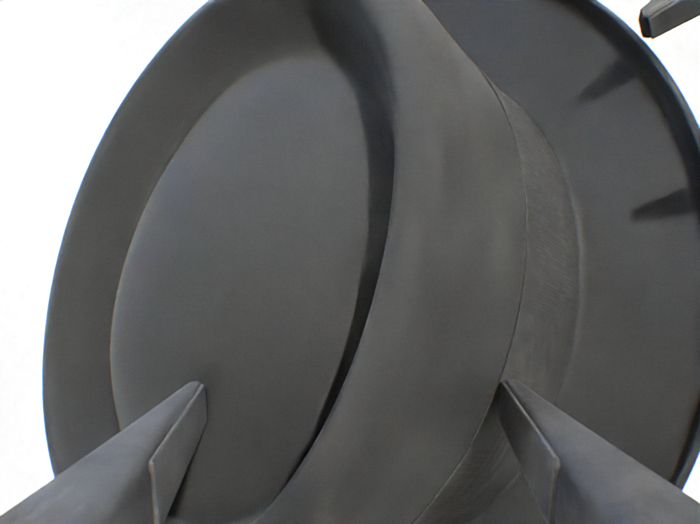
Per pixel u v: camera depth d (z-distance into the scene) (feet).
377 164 0.600
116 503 0.376
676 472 0.598
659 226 0.660
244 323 0.574
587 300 0.679
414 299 0.479
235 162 0.637
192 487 0.622
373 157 0.602
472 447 0.586
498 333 0.566
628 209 0.680
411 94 0.518
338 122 0.623
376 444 0.489
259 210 0.599
